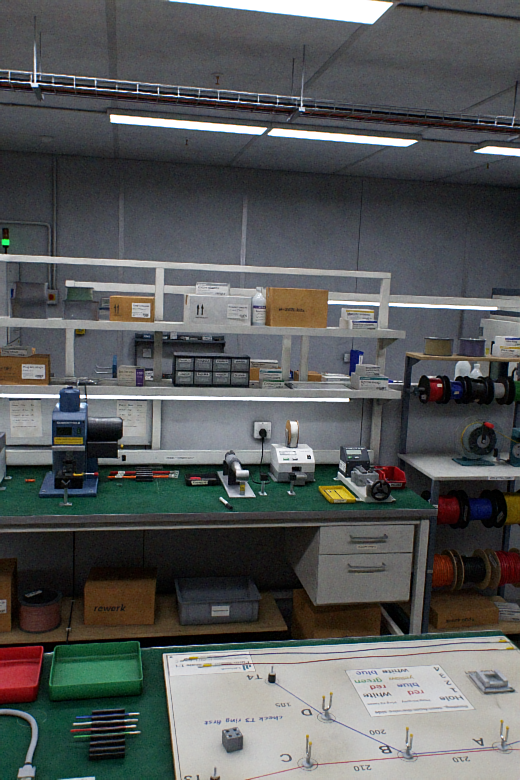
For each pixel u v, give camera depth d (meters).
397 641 1.998
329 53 3.852
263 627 3.541
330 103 4.908
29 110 5.542
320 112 3.881
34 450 3.642
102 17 3.462
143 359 8.031
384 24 3.390
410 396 4.038
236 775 1.430
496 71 4.041
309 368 8.395
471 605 3.897
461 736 1.586
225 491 3.401
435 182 8.337
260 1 3.056
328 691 1.738
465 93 4.521
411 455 3.981
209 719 1.608
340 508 3.220
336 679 1.793
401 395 4.028
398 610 4.031
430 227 8.409
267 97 4.826
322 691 1.737
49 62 4.246
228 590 3.832
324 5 3.069
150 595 3.499
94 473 3.311
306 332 3.559
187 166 7.808
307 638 3.628
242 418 3.881
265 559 4.025
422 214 8.368
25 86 3.640
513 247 8.633
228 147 6.728
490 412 4.142
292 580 4.073
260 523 3.176
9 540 3.751
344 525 3.263
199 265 3.669
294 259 8.173
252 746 1.521
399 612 4.006
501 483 4.222
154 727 1.601
